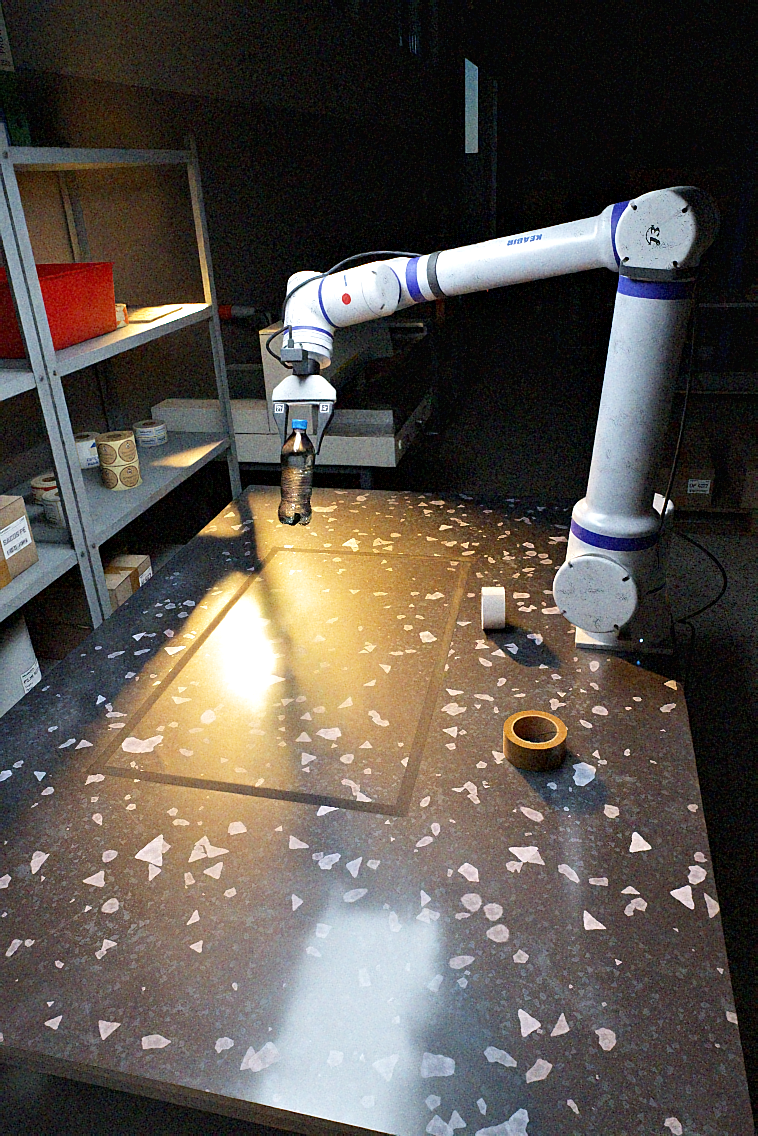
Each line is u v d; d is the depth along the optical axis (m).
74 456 1.877
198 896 1.169
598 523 1.422
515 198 14.060
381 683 1.633
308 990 1.026
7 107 1.773
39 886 1.201
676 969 1.027
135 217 2.883
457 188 8.639
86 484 2.329
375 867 1.202
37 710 1.607
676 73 18.019
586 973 1.028
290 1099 0.906
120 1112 1.442
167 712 1.579
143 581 2.291
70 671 1.730
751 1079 1.667
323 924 1.115
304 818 1.301
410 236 7.167
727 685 2.903
